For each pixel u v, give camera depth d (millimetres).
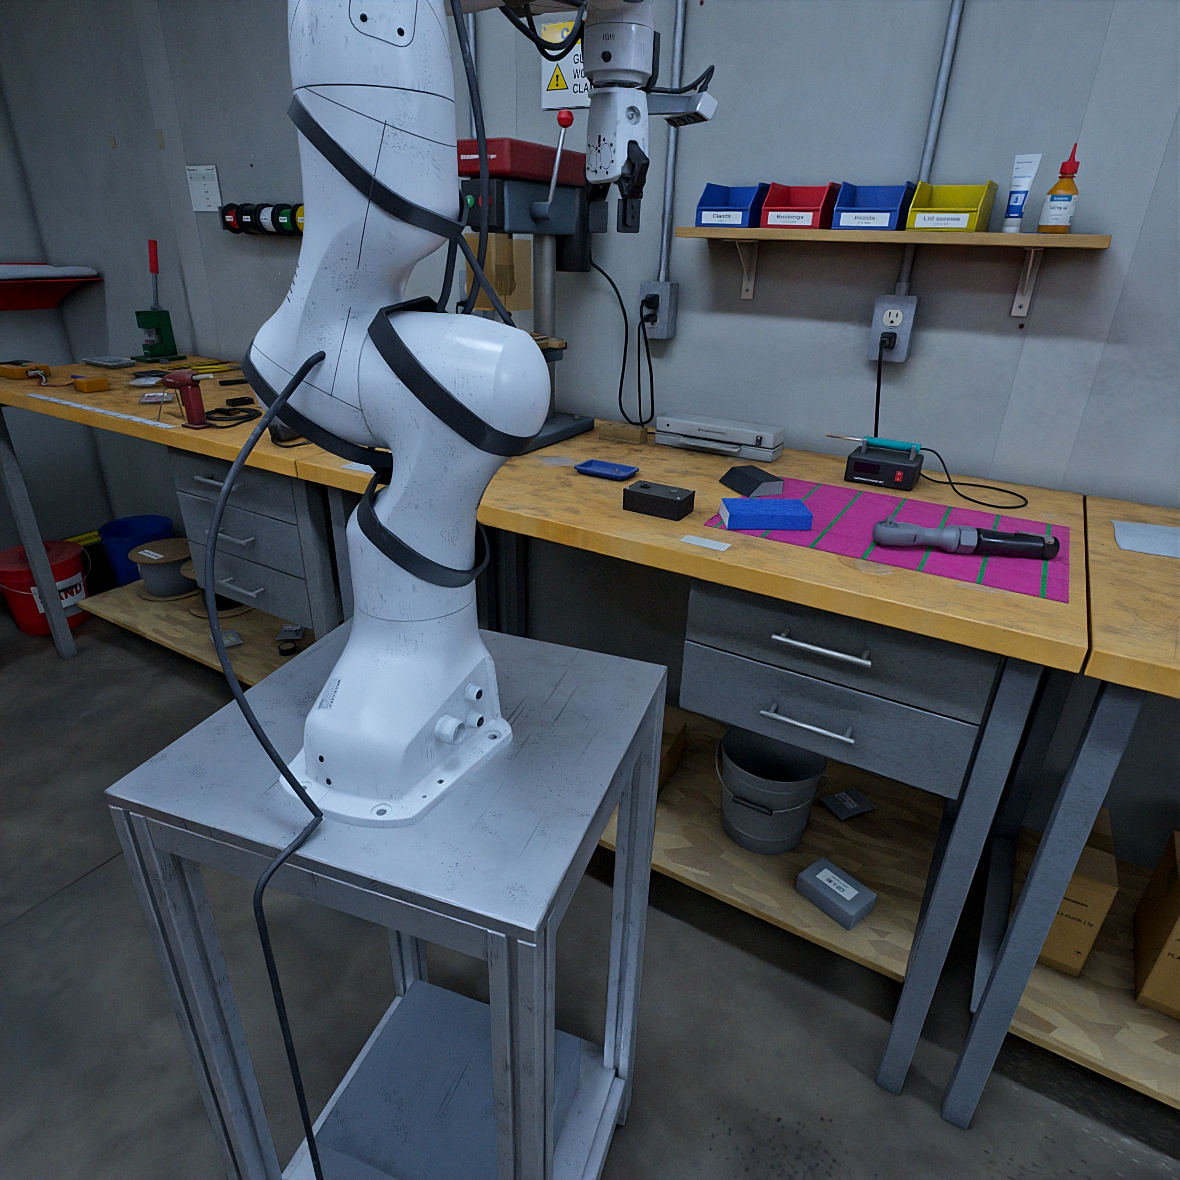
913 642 966
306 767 648
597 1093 1100
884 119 1305
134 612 2366
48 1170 1121
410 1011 1101
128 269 2558
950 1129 1208
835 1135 1196
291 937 1503
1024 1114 1233
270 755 585
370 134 486
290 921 1538
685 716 1930
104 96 2310
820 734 1044
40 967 1427
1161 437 1265
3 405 2128
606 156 965
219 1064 788
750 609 1072
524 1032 578
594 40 911
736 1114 1220
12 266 2645
